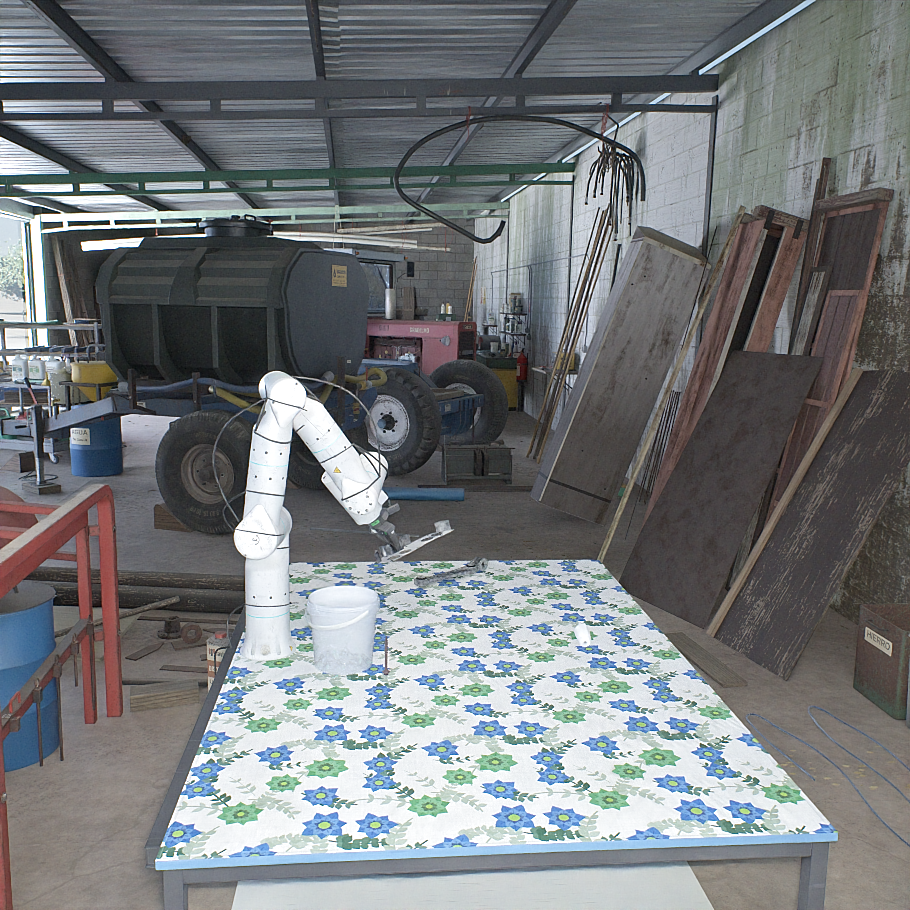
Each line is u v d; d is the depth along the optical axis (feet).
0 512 11.352
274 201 51.132
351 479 8.376
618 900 7.526
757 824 5.848
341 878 7.735
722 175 22.144
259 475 7.881
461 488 25.851
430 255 65.714
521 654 8.558
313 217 61.893
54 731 11.277
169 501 21.664
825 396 15.984
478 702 7.518
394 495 25.616
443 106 27.391
